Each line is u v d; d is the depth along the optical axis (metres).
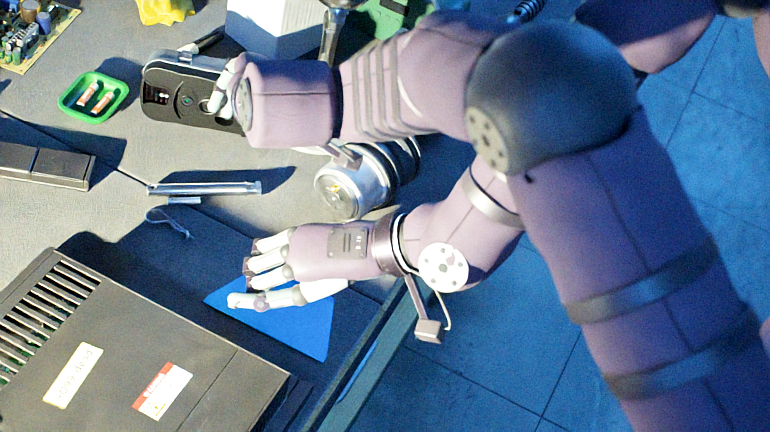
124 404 1.041
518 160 0.620
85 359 1.067
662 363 0.618
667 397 0.620
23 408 1.019
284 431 1.117
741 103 2.992
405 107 0.787
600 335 0.634
